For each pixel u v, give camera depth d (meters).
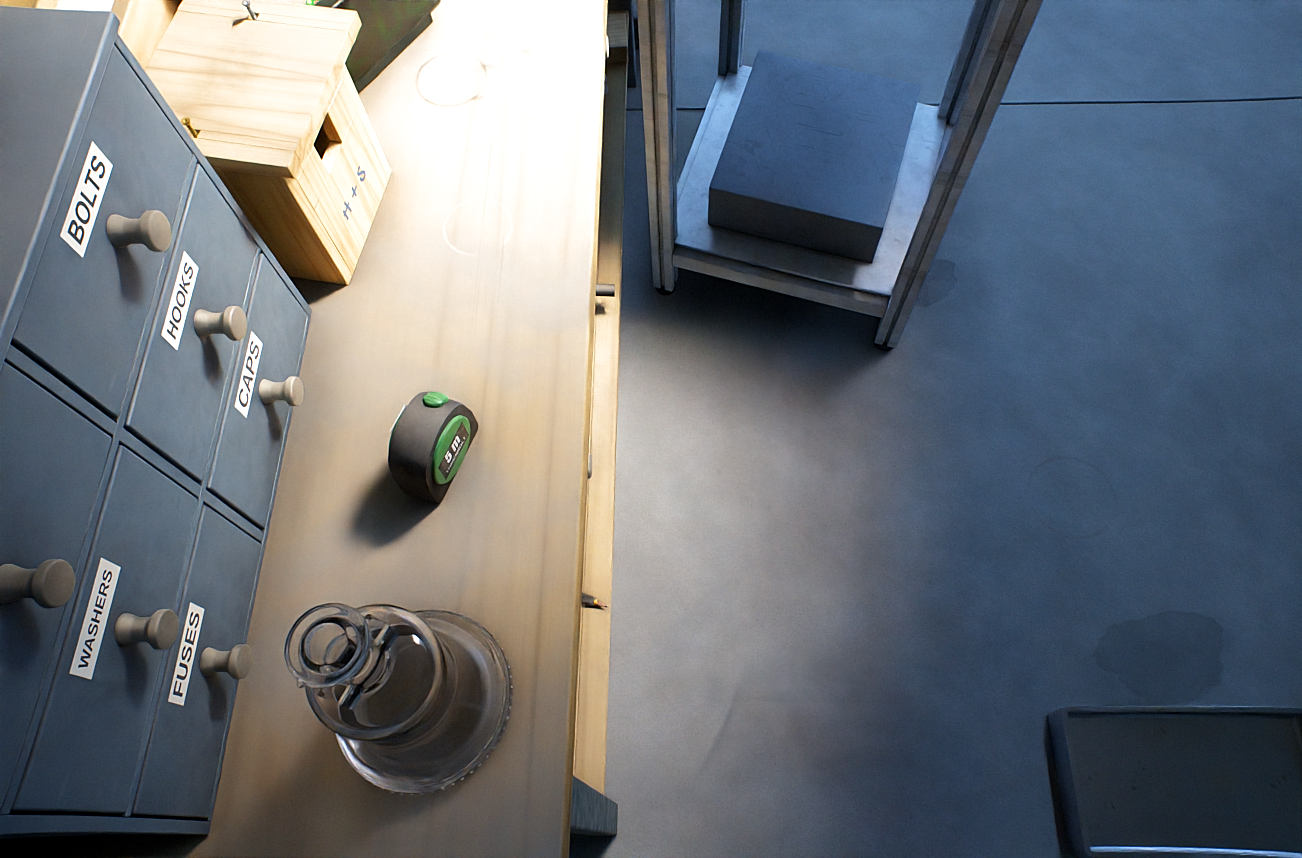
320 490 0.684
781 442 1.621
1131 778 1.341
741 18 1.673
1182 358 1.672
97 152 0.475
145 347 0.520
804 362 1.688
